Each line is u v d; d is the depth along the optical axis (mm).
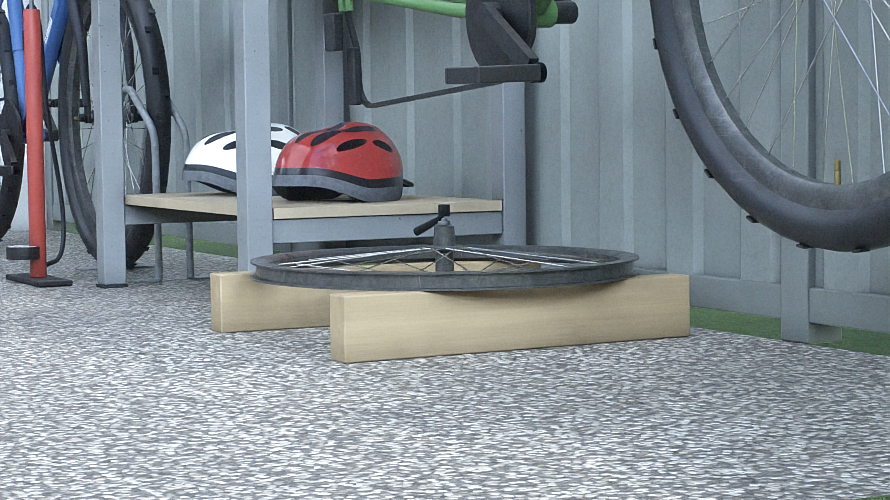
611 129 3157
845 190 2115
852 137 2632
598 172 3213
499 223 3362
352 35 3062
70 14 4314
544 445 1914
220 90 4657
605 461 1821
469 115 3593
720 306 2910
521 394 2270
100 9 3762
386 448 1908
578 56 3253
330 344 2800
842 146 2651
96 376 2478
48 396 2301
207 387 2362
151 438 1986
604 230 3187
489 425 2043
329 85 3997
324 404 2209
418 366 2539
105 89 3775
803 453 1851
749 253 2845
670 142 3011
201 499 1661
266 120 3143
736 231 2886
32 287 3841
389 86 3879
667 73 2369
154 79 4007
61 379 2453
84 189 4491
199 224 4811
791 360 2554
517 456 1854
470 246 3173
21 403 2246
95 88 3794
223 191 3846
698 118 2328
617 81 3135
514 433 1989
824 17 2674
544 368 2503
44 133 4871
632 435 1968
